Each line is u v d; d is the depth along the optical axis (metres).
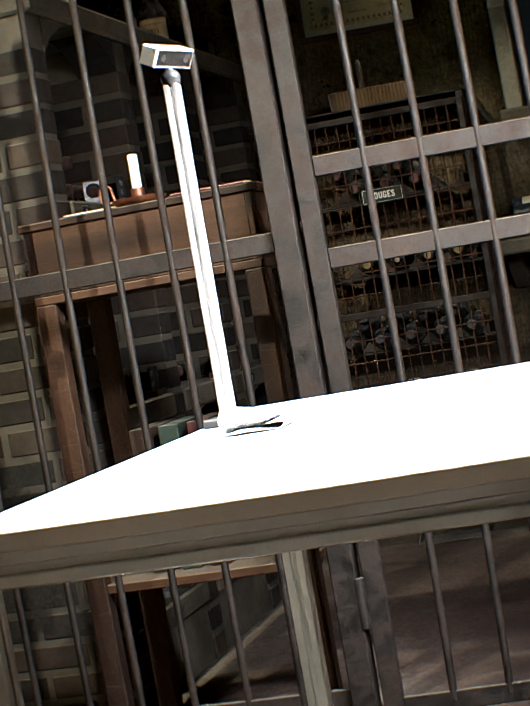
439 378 2.725
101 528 1.528
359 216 6.524
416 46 6.438
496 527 6.303
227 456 1.955
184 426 3.867
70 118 4.780
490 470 1.454
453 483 1.461
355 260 3.488
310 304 3.509
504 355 6.022
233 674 4.538
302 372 3.506
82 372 3.626
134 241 3.722
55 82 4.785
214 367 2.485
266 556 3.827
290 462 1.752
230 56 6.595
